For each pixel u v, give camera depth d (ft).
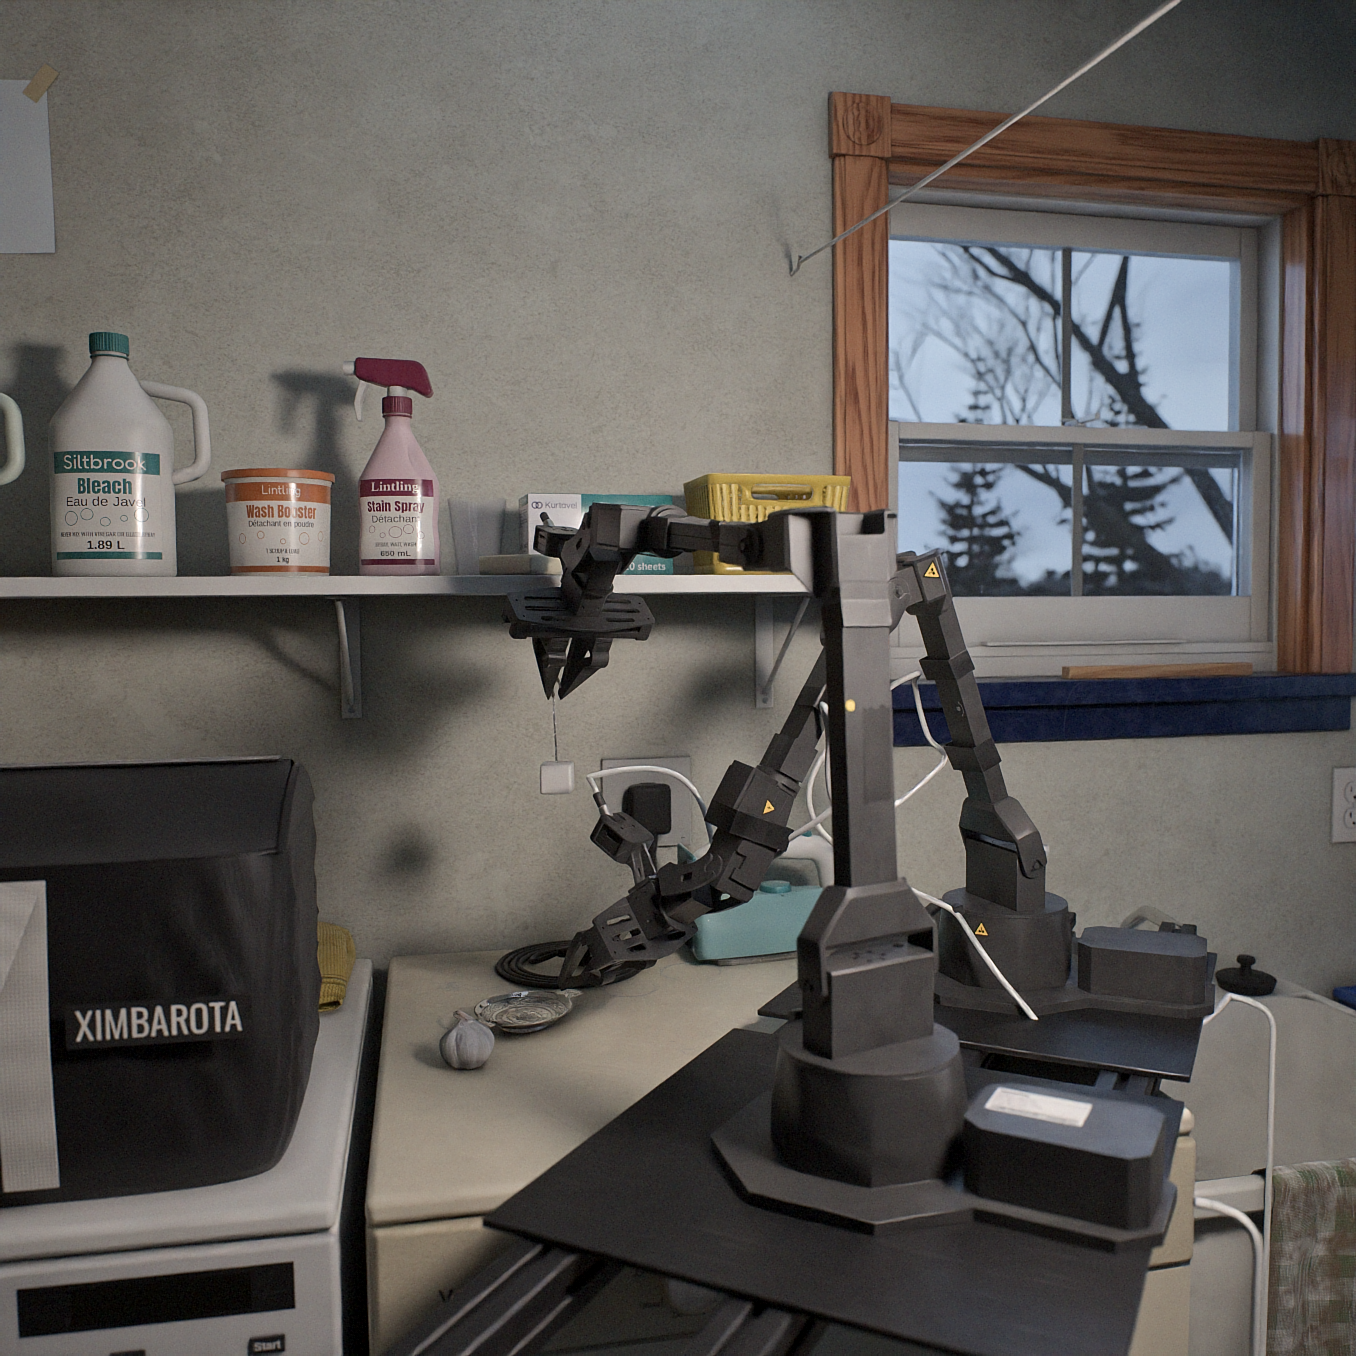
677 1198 2.539
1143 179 5.510
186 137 4.656
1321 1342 3.751
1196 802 5.731
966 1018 3.626
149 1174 2.848
